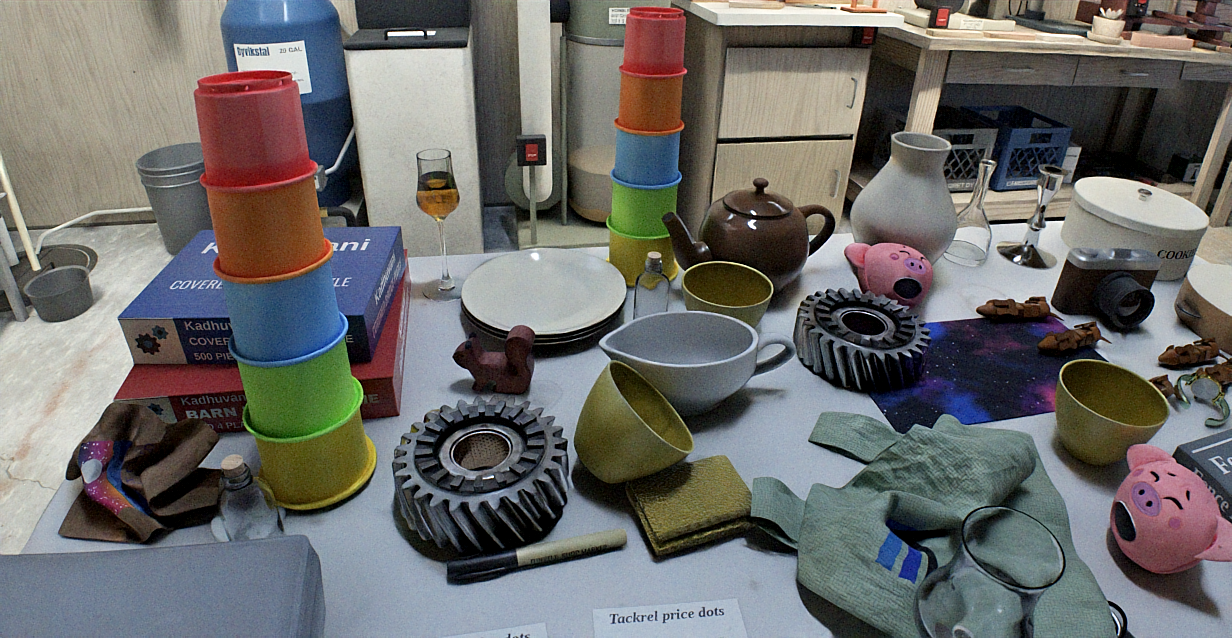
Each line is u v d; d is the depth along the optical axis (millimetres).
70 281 2118
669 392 598
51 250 2429
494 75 2606
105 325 1988
